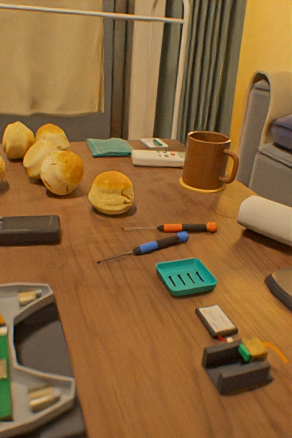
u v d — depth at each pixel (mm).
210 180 688
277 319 399
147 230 552
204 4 1329
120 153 843
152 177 746
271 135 1207
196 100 1457
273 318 400
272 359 349
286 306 418
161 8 1428
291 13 1617
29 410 262
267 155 1137
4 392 266
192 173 691
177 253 501
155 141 935
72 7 985
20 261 459
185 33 1013
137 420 286
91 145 878
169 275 452
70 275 441
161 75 1435
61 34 1013
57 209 592
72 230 536
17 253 474
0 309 349
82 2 986
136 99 1553
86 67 1058
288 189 1059
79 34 1011
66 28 1005
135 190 682
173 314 394
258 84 1179
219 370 331
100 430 277
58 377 273
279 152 1106
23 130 759
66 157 610
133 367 329
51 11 886
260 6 1557
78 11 905
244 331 379
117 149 853
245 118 1275
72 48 1023
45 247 491
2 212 570
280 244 543
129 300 409
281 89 1142
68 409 267
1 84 1011
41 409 263
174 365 335
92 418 284
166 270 460
